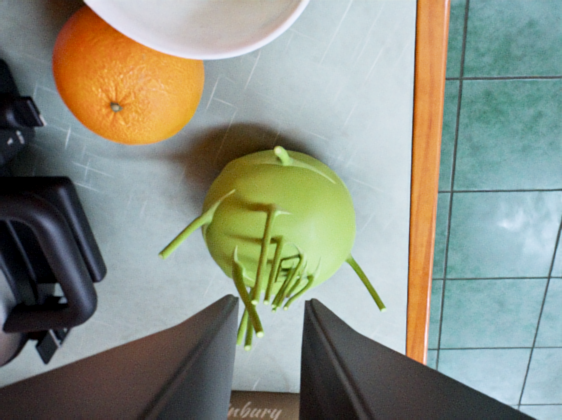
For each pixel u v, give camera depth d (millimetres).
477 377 1912
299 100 347
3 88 311
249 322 312
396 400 58
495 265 1610
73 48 261
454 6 1178
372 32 323
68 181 327
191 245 415
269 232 299
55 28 320
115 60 261
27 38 323
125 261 424
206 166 375
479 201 1476
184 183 383
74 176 379
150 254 420
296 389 518
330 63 333
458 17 1192
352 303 453
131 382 57
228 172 332
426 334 476
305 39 325
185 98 287
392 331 473
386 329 471
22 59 330
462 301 1695
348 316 461
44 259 351
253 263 328
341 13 316
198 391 69
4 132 311
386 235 411
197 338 75
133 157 370
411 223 405
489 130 1352
